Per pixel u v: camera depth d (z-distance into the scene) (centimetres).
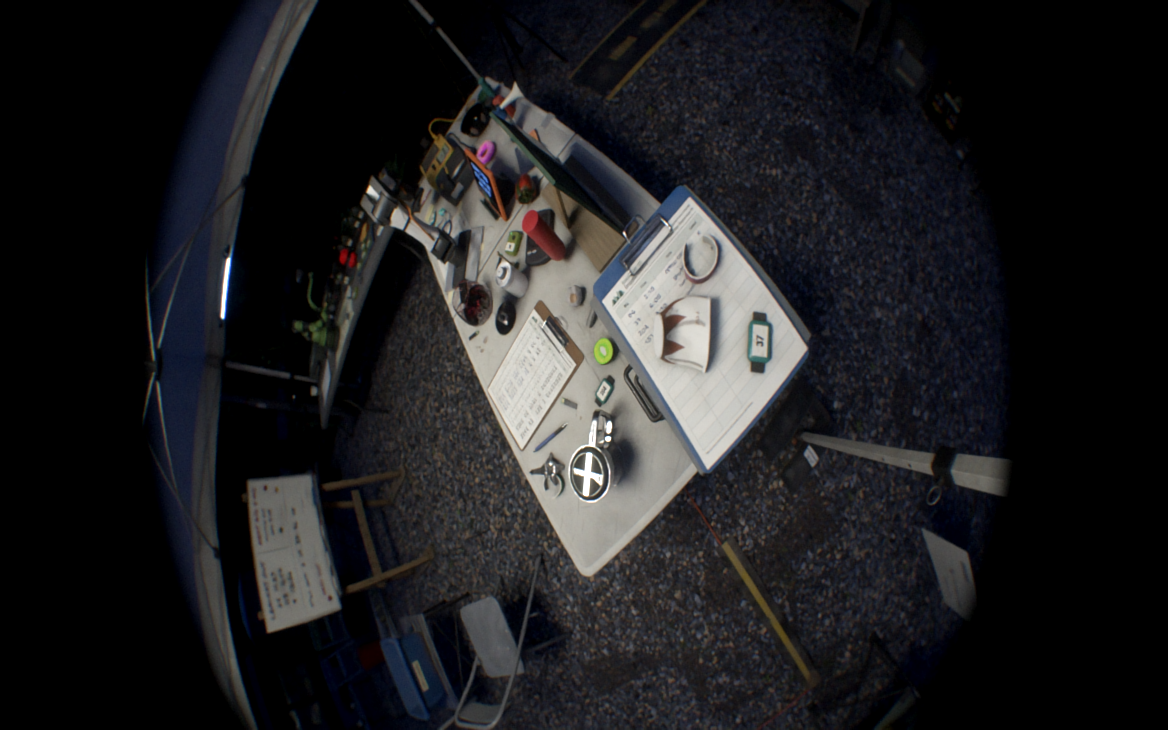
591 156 87.1
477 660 118.1
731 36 138.0
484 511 182.2
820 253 109.9
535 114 101.8
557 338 83.9
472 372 199.0
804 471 99.1
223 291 93.7
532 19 236.9
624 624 133.6
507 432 88.9
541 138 98.1
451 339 213.8
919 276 77.2
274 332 266.5
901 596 62.3
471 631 122.8
